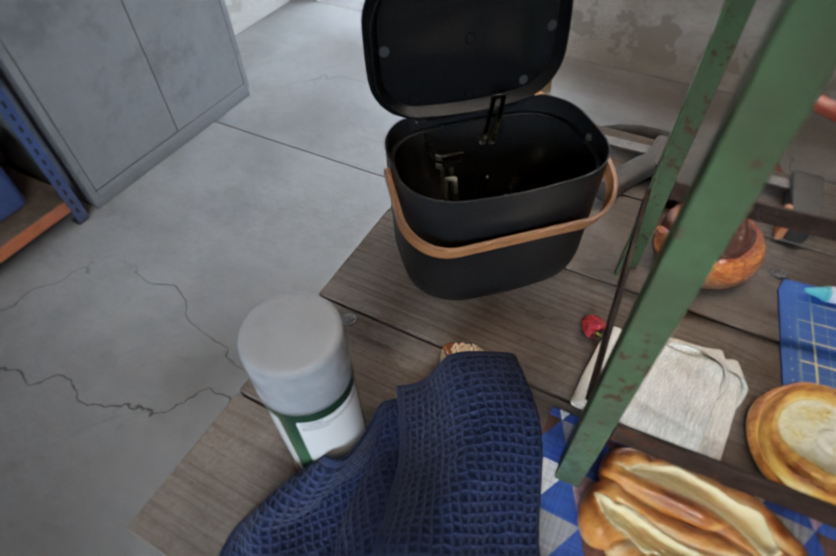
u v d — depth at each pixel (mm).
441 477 391
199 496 429
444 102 524
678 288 236
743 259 530
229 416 474
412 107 517
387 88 498
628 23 2167
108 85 1657
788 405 440
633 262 569
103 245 1677
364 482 423
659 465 413
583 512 394
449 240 468
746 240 549
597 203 644
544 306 546
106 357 1408
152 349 1422
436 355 511
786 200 628
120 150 1772
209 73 1990
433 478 397
